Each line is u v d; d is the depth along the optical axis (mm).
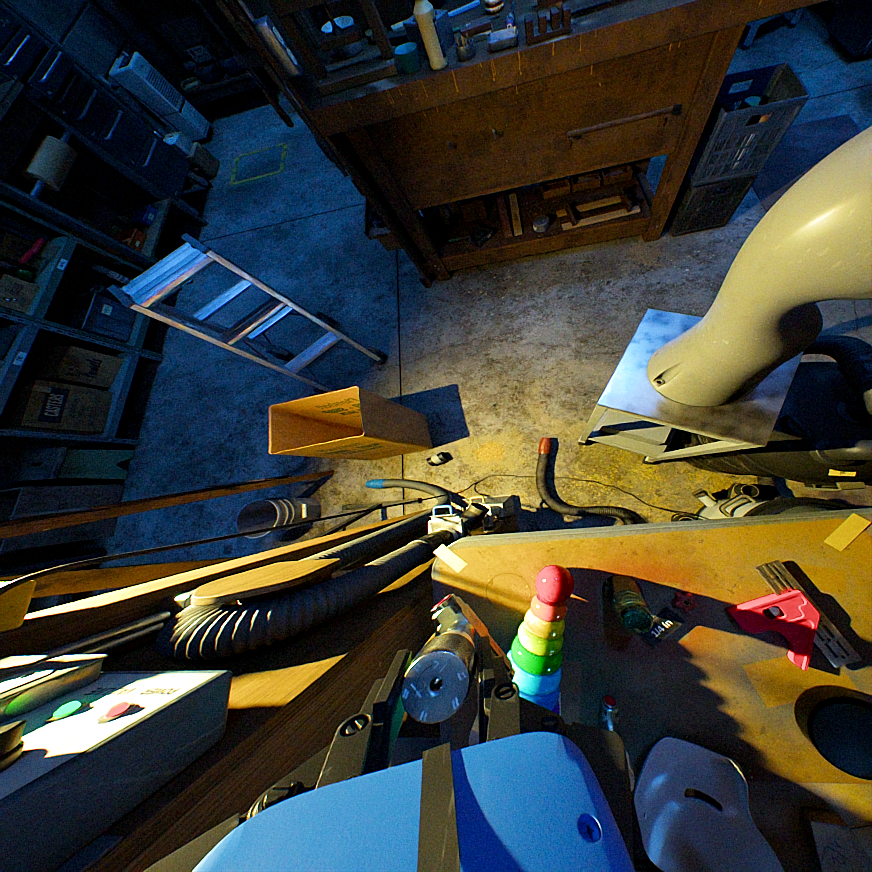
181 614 299
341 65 902
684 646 341
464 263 1647
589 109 1005
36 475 1454
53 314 1786
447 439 1449
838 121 1637
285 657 290
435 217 1723
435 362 1594
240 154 2558
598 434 1119
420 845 55
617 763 83
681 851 280
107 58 2292
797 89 1049
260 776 198
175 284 968
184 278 971
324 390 1507
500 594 388
